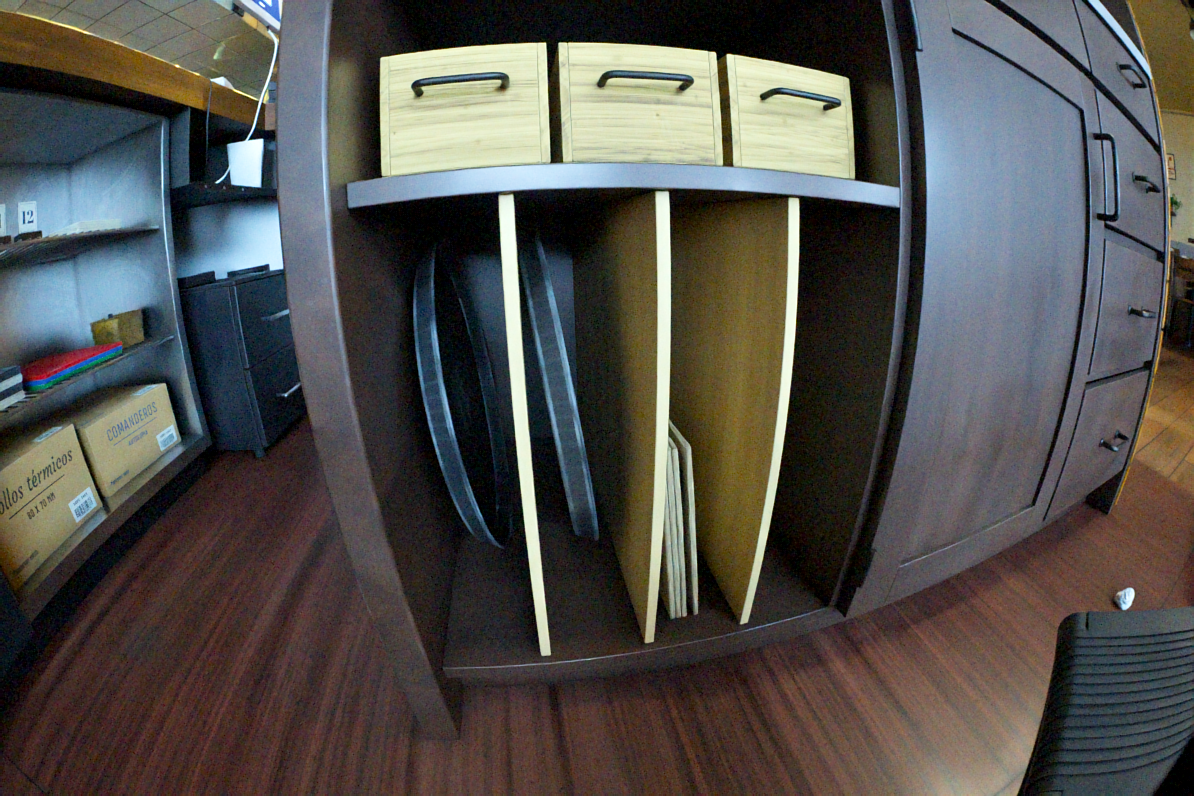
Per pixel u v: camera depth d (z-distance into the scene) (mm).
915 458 373
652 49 309
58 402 694
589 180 291
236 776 298
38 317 625
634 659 425
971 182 307
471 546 603
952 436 384
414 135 310
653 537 390
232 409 1014
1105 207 329
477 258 818
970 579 538
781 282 346
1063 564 483
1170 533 382
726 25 462
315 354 273
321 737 383
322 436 289
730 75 320
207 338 954
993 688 342
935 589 542
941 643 444
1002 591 489
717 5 409
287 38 210
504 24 467
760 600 474
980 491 420
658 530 388
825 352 460
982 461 405
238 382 997
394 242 400
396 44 367
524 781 361
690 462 405
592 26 487
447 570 514
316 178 242
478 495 559
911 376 346
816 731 379
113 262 771
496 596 510
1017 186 313
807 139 341
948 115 279
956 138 286
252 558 688
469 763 380
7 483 349
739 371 439
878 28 279
